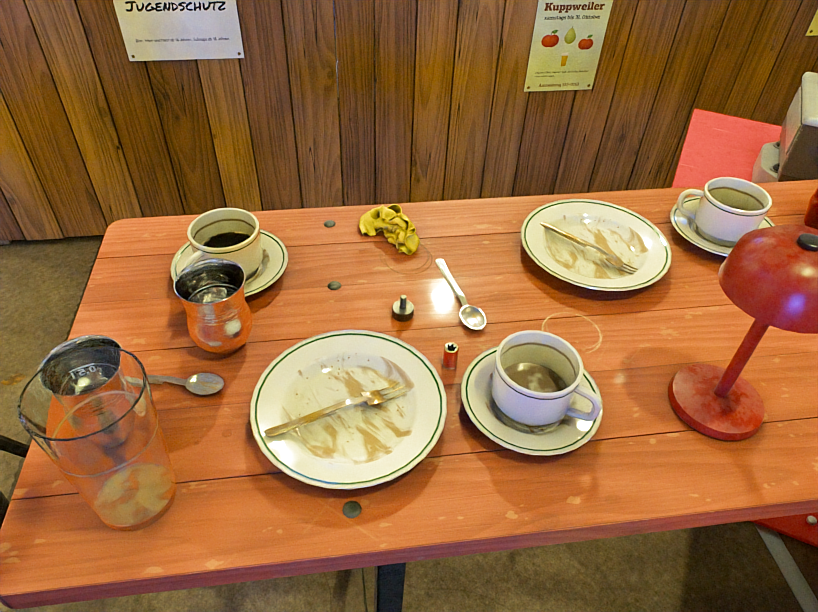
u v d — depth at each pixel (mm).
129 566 503
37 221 1944
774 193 929
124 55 1640
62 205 1915
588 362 674
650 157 2072
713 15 1768
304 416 589
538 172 2056
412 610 1214
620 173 2103
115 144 1802
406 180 2010
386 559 529
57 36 1586
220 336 635
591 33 1755
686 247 828
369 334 670
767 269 490
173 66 1675
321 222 850
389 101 1818
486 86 1827
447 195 2072
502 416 615
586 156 2036
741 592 1253
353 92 1786
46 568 500
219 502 545
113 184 1888
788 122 1145
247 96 1756
